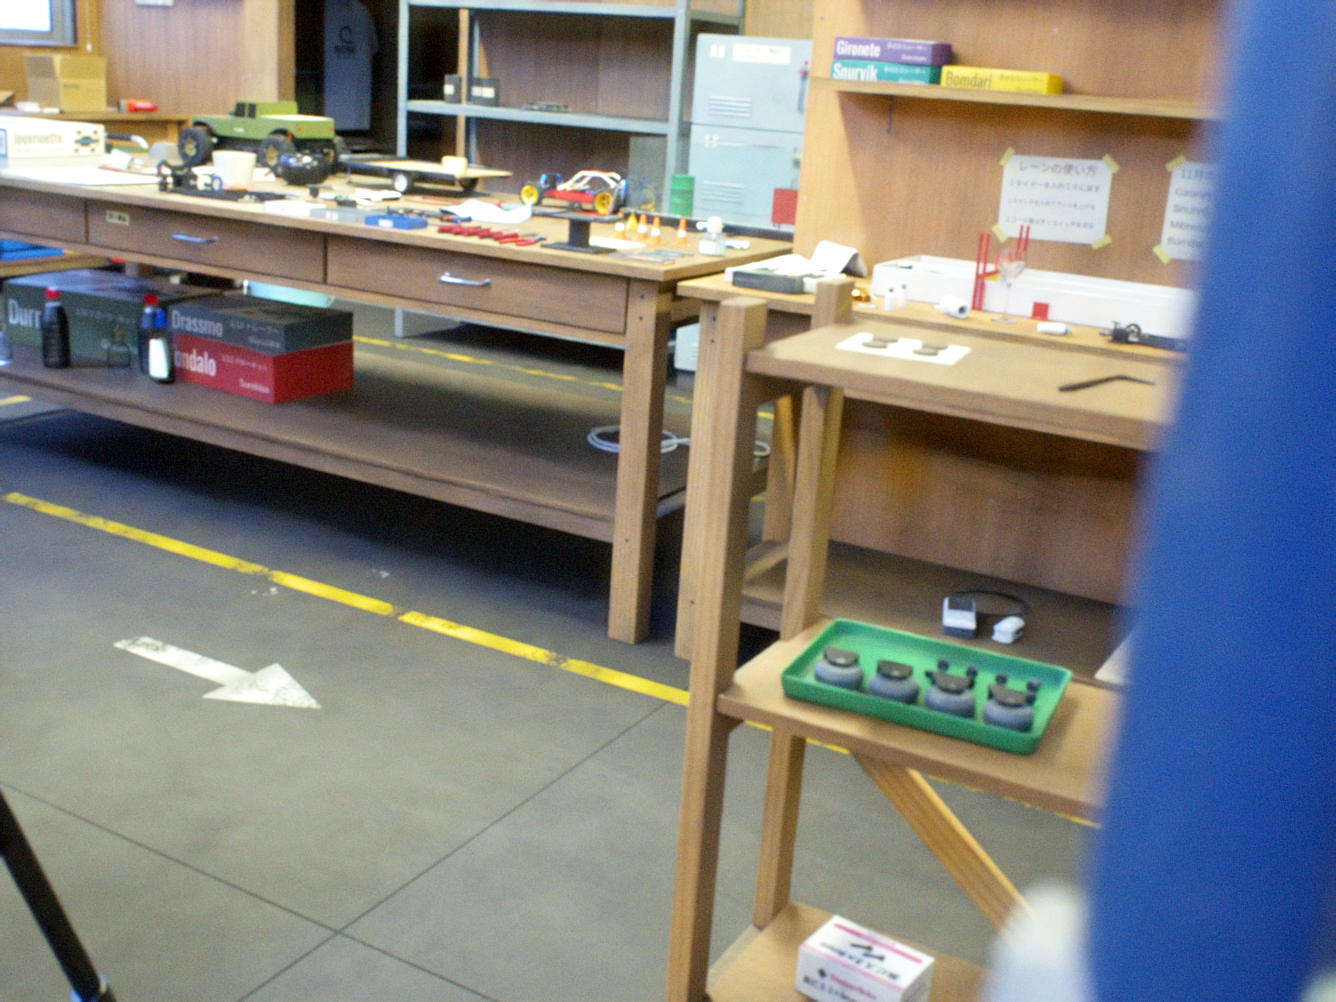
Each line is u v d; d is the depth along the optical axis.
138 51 6.555
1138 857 0.185
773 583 2.714
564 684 2.593
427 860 1.997
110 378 3.558
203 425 3.258
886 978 1.220
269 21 6.138
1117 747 0.189
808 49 4.524
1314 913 0.180
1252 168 0.161
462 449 3.140
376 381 3.722
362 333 5.631
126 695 2.426
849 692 1.117
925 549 2.937
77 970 1.149
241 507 3.443
